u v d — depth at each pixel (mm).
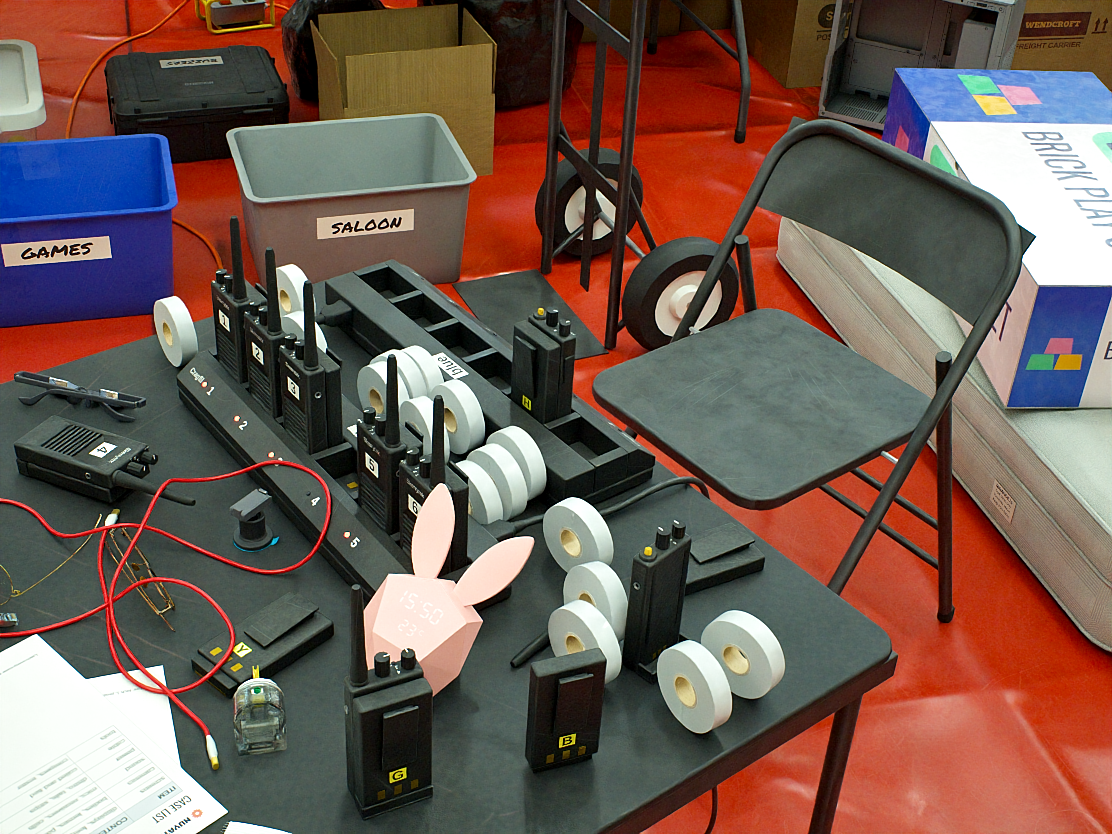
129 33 4355
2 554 1447
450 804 1231
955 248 2128
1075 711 2353
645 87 4240
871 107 4164
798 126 2294
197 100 3629
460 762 1268
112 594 1382
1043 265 2491
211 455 1591
